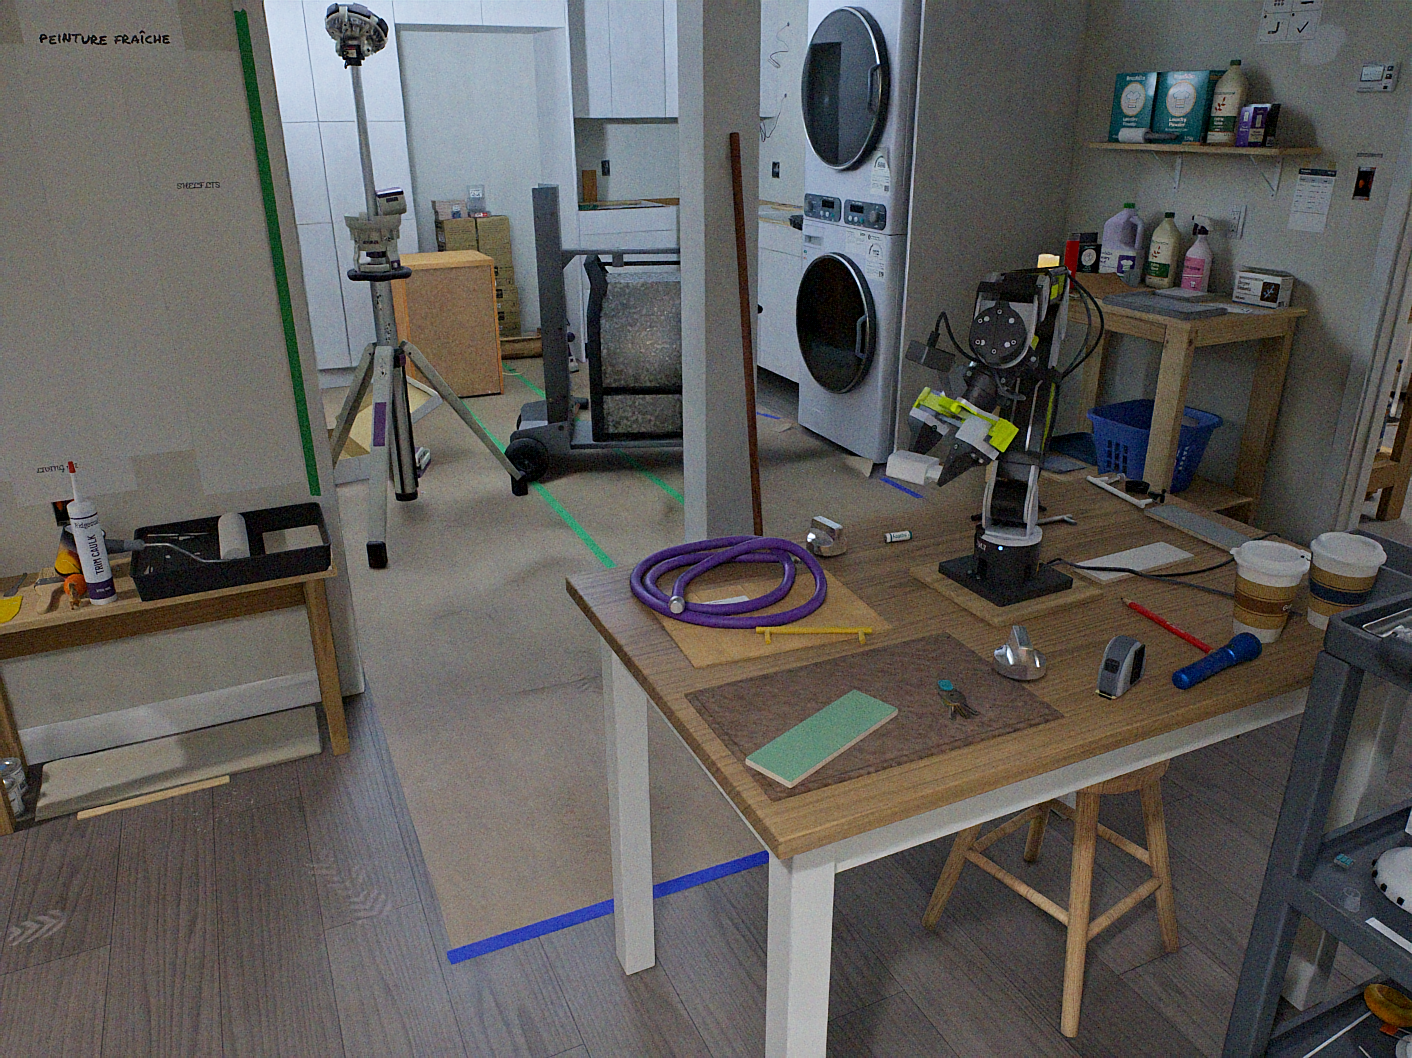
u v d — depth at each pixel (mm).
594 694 2723
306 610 2615
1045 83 4054
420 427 5010
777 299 5359
